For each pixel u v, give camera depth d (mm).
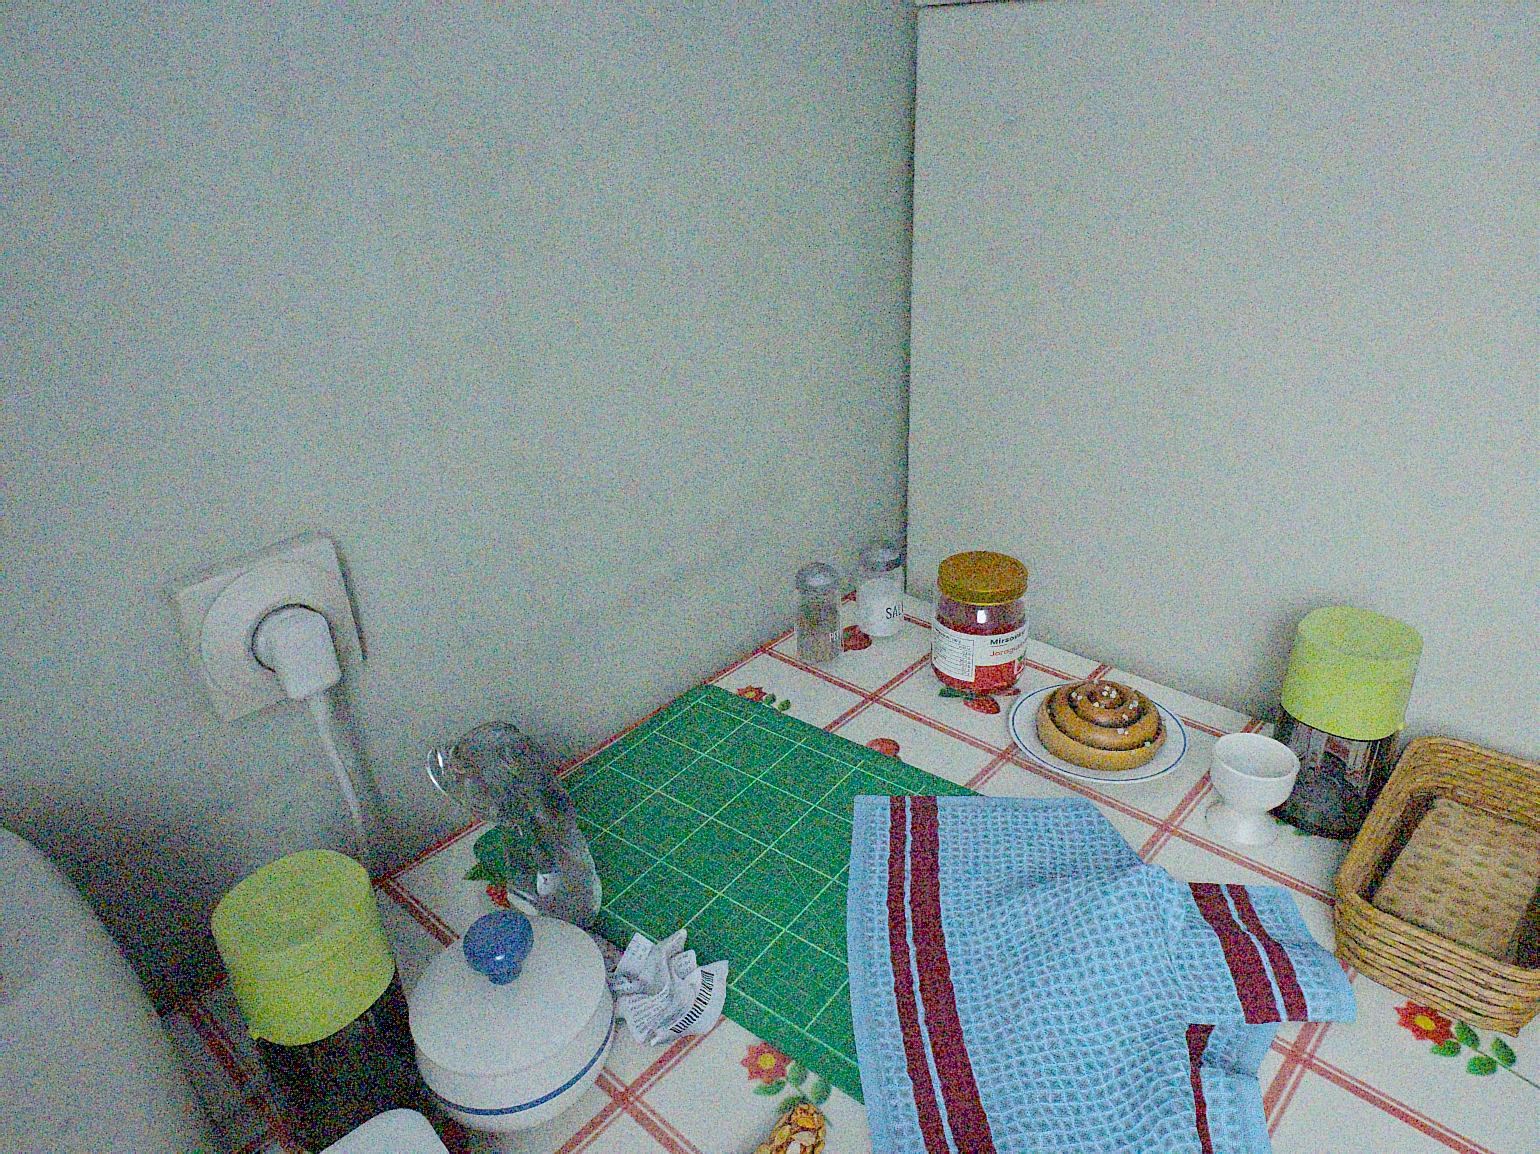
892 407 986
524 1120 487
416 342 614
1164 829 681
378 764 678
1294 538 736
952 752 762
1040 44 729
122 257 495
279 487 579
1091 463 820
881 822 691
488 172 617
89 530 517
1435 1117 503
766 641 946
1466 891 591
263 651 560
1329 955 570
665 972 568
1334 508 710
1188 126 684
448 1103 486
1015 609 815
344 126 551
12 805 528
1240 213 682
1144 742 722
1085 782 726
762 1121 514
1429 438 657
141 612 546
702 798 726
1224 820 673
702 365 788
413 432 628
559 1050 483
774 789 730
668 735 793
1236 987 560
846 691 839
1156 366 756
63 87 463
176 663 566
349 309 579
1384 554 700
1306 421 702
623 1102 527
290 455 578
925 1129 500
